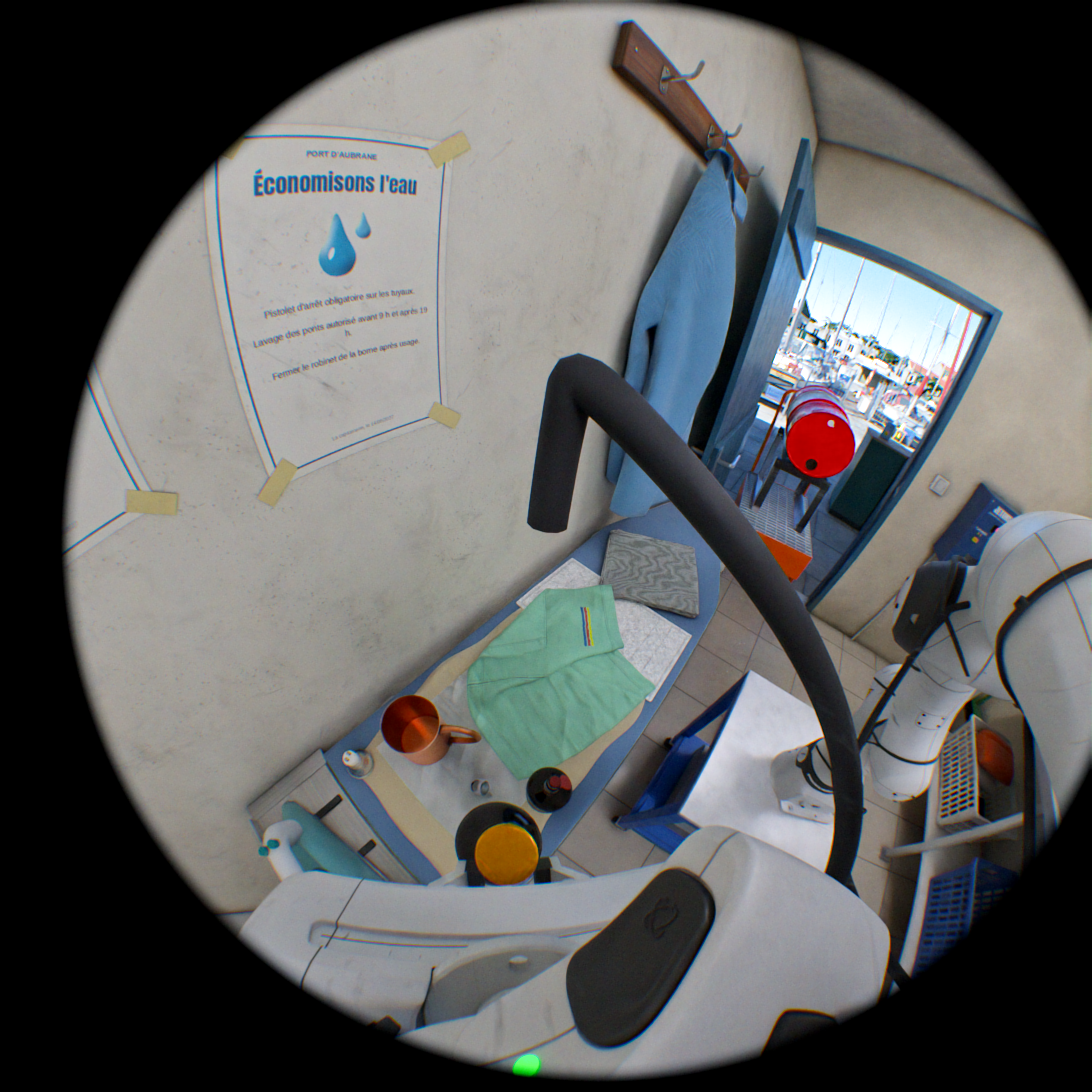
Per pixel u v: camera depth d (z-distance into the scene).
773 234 0.903
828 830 0.521
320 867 0.227
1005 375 0.797
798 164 0.456
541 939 0.058
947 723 0.296
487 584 0.625
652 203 0.408
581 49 0.152
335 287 0.188
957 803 0.754
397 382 0.290
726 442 1.104
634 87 0.227
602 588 0.726
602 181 0.317
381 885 0.082
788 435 1.617
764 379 1.445
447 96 0.133
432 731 0.458
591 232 0.365
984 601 0.132
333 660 0.372
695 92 0.282
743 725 0.721
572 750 0.483
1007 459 0.933
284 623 0.287
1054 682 0.070
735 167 0.470
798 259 0.860
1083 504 0.686
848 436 1.449
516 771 0.441
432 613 0.523
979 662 0.186
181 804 0.171
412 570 0.441
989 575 0.131
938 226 0.682
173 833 0.151
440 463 0.396
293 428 0.221
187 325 0.107
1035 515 0.115
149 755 0.139
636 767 1.223
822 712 0.051
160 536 0.143
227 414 0.165
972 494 1.119
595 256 0.400
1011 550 0.114
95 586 0.093
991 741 0.812
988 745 0.808
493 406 0.420
